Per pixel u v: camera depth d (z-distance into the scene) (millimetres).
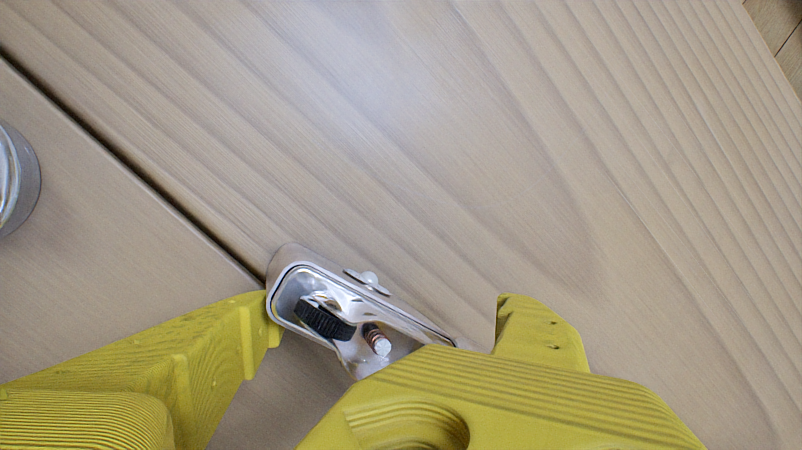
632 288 148
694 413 160
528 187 134
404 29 120
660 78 147
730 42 156
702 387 161
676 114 150
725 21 155
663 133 149
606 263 144
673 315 154
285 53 111
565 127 137
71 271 99
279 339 90
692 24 150
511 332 67
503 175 131
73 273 99
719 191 158
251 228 111
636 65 144
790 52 1276
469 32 126
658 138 148
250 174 110
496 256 132
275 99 111
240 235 110
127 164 105
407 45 120
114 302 102
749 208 163
